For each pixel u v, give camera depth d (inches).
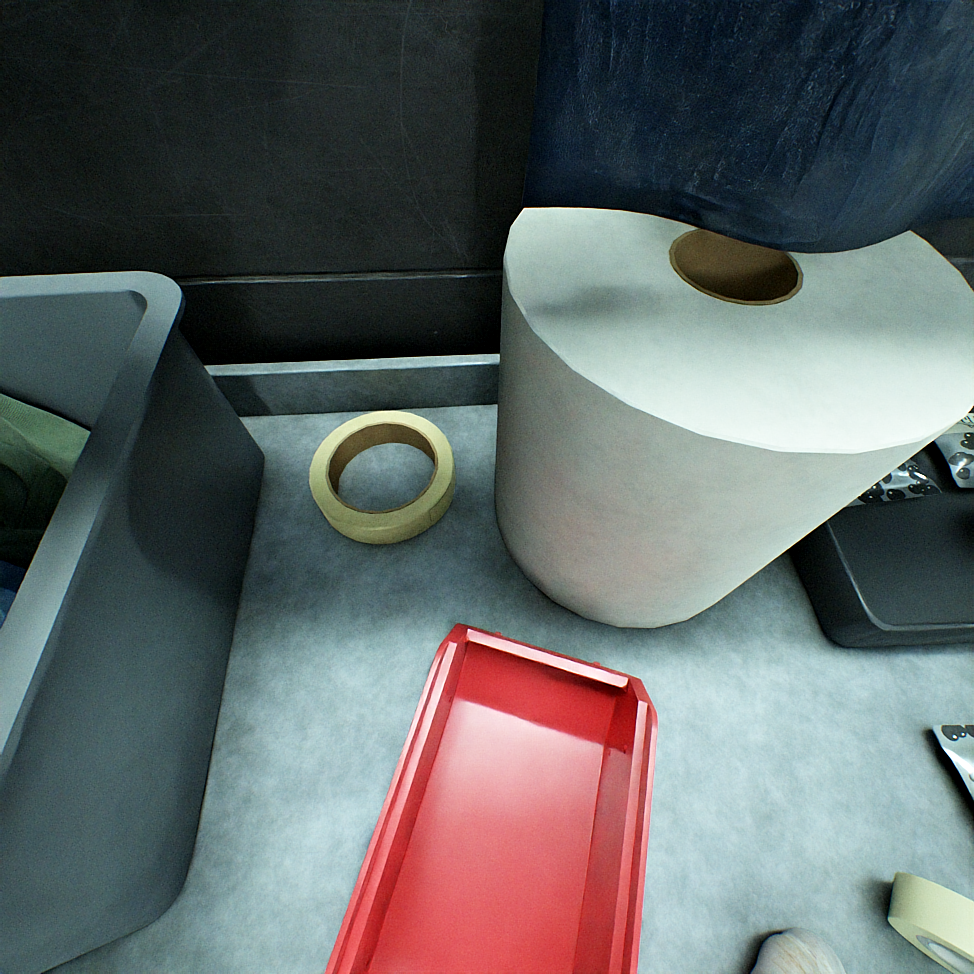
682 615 11.42
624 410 5.92
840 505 7.35
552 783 9.93
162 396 9.43
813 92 4.45
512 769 10.04
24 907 5.77
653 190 5.83
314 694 10.89
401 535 12.82
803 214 5.32
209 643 10.34
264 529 13.18
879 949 8.80
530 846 9.33
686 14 4.39
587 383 6.09
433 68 9.92
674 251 7.87
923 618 12.20
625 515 7.64
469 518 13.58
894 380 6.14
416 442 14.65
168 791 8.57
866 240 5.75
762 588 12.68
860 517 13.83
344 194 11.85
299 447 14.79
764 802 10.01
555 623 11.98
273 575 12.45
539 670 10.68
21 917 5.72
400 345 16.09
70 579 6.30
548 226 7.96
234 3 8.84
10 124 10.05
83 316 10.08
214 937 8.60
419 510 12.57
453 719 10.54
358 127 10.68
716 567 8.49
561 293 6.95
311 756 10.21
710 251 8.39
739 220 5.62
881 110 4.52
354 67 9.79
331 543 13.01
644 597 9.98
